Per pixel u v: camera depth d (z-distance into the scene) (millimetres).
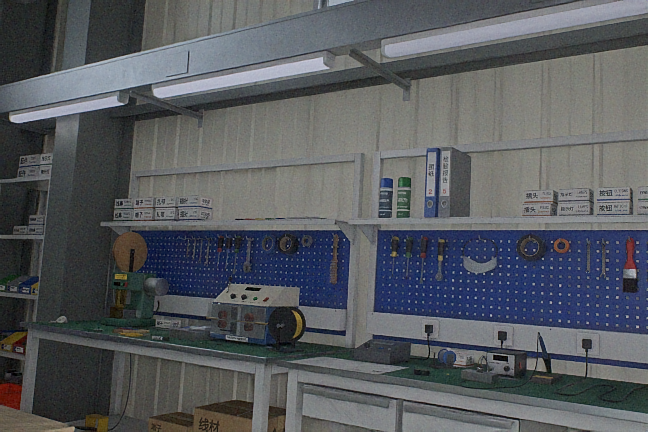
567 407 1997
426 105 3280
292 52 3009
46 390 4014
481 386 2224
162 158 4391
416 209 3241
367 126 3469
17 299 5095
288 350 2954
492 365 2520
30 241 4899
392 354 2707
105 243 4468
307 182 3643
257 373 2756
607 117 2771
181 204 3884
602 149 2766
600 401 2044
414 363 2790
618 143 2733
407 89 3257
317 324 3346
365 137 3468
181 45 3465
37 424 1336
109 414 4368
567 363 2740
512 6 2414
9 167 5070
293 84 3586
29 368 3725
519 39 3039
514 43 2877
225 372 3835
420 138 3277
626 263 2571
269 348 2974
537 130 2938
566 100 2879
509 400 2101
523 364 2555
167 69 3500
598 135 2718
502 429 2137
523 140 2901
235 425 3018
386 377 2365
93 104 3886
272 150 3834
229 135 4053
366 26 2786
